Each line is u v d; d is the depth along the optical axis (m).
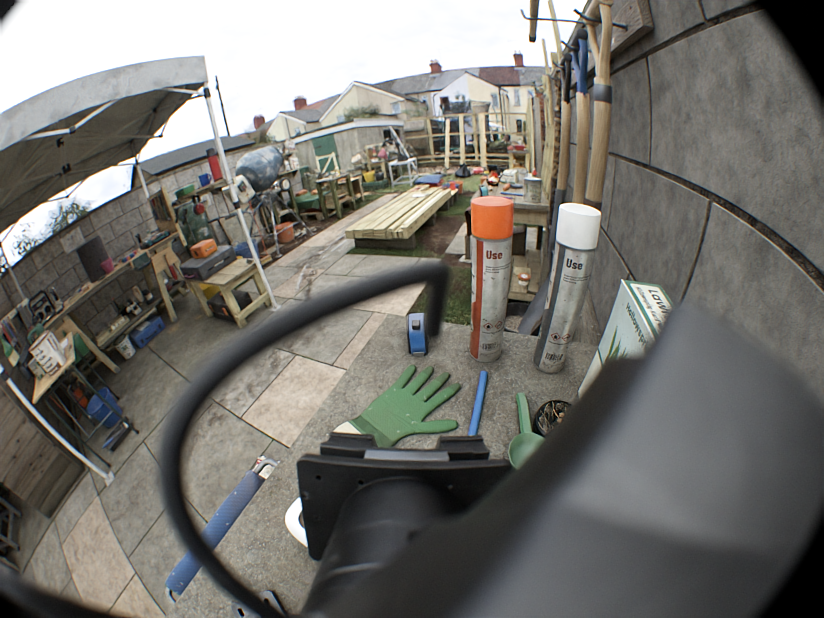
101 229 2.033
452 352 0.547
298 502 0.270
